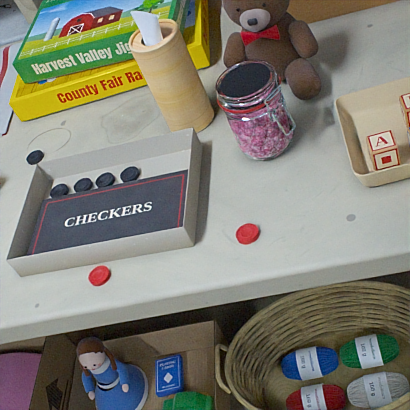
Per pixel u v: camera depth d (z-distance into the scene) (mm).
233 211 892
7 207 1067
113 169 1036
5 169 1141
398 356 1468
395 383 1367
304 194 869
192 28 1142
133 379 1604
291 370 1478
